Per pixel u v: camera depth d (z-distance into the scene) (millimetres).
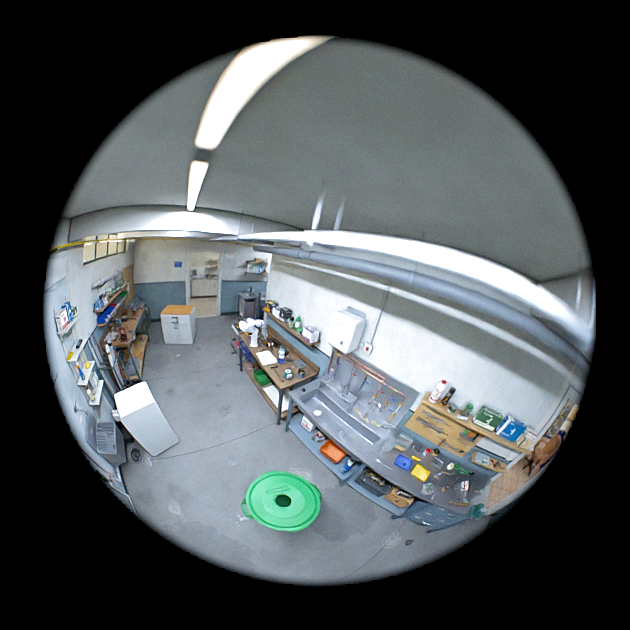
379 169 436
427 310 1224
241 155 423
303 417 1932
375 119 199
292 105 181
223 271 4655
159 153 225
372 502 1034
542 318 396
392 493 935
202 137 210
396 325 1437
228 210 1422
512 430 466
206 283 6092
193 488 724
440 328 1149
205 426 1638
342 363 1913
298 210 1259
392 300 1449
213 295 6559
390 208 780
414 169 360
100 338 948
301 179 654
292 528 454
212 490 828
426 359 1240
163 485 503
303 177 630
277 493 737
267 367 2092
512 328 688
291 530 433
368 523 730
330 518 831
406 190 522
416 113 131
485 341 867
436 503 474
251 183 730
